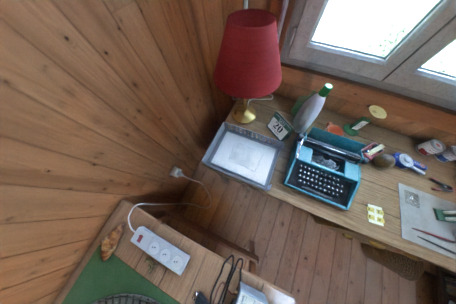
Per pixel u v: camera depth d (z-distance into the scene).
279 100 0.821
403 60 0.447
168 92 0.673
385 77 0.521
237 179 0.619
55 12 0.260
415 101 0.533
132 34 0.420
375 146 0.608
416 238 0.478
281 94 0.831
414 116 0.573
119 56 0.412
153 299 0.457
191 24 0.635
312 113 0.550
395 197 0.551
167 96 0.677
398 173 0.596
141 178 0.711
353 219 0.524
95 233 0.551
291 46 0.576
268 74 0.423
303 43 0.546
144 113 0.586
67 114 0.345
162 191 0.955
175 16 0.539
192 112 0.955
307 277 0.989
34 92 0.276
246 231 1.151
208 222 1.194
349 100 0.655
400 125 0.656
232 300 0.450
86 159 0.429
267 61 0.393
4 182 0.274
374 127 0.712
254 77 0.417
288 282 0.982
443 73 0.440
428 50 0.396
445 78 0.436
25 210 0.322
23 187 0.307
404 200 0.541
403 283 0.928
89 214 0.499
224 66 0.428
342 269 0.996
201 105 1.038
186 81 0.770
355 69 0.542
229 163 0.640
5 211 0.288
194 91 0.882
